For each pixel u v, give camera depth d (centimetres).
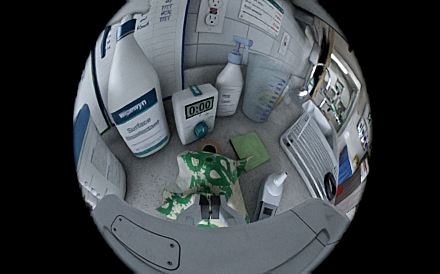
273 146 25.3
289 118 35.3
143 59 8.3
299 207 5.1
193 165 14.5
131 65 7.0
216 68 24.4
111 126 14.1
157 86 12.3
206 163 14.0
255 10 14.9
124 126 10.4
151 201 13.1
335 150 33.1
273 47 29.3
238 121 28.2
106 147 8.4
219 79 20.8
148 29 8.2
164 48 13.5
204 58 22.3
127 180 13.2
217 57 23.9
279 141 26.8
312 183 19.5
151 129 14.7
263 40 25.3
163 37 11.6
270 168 21.4
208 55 22.2
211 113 19.7
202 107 17.0
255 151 22.7
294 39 28.8
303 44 33.8
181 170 17.0
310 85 66.3
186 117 16.1
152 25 8.1
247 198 17.0
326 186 15.1
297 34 26.3
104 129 11.9
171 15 8.8
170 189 15.4
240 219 6.1
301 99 53.3
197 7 10.8
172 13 8.5
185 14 10.2
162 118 16.2
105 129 12.3
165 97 21.5
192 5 9.9
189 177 16.1
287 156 24.2
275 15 16.7
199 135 19.3
